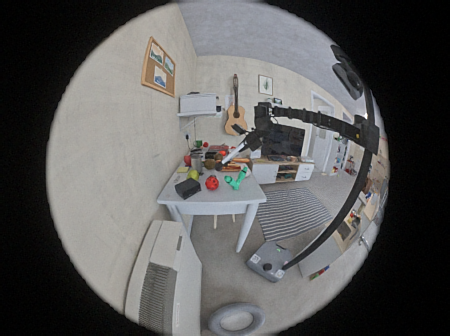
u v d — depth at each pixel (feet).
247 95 4.828
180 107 2.469
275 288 1.311
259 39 1.807
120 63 0.350
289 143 5.313
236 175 2.159
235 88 4.331
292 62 2.750
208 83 4.512
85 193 0.336
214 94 2.360
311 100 4.472
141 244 0.927
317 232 2.532
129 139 0.927
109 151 0.637
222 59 3.784
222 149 3.573
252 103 5.031
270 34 1.246
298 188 5.332
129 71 0.555
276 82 4.303
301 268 1.530
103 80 0.282
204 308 0.992
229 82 4.498
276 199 4.746
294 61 2.565
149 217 1.271
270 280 1.535
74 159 0.230
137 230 0.939
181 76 2.286
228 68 4.080
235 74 3.988
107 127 0.563
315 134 8.234
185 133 3.256
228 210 1.742
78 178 0.274
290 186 5.652
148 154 1.368
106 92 0.398
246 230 1.998
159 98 1.459
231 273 2.032
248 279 1.794
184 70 2.409
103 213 0.501
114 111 0.600
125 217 0.792
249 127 5.659
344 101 2.949
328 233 0.758
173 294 0.504
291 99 4.708
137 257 0.697
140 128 1.114
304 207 3.933
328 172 6.485
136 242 0.848
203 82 4.472
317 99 6.346
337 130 0.595
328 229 0.781
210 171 2.334
